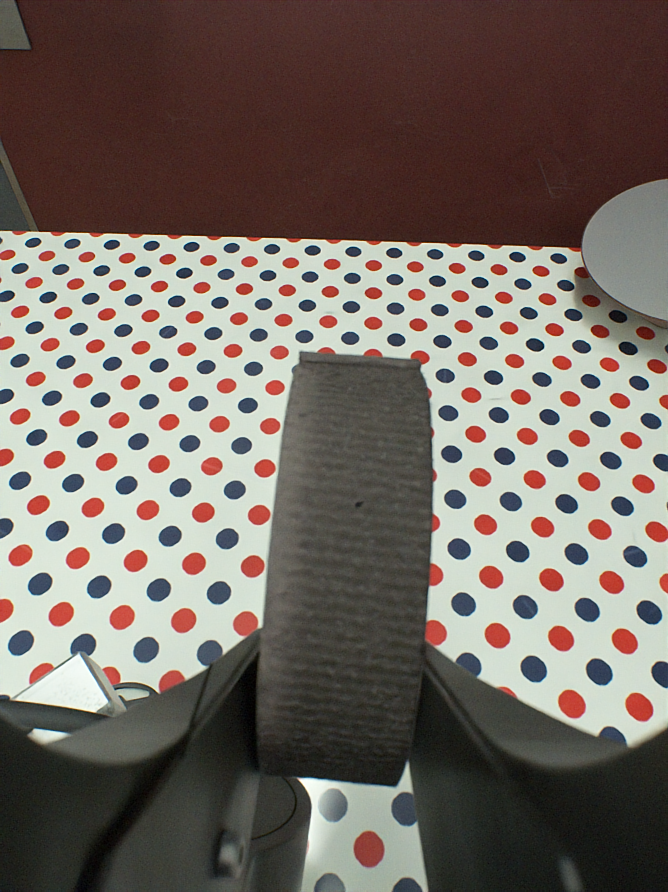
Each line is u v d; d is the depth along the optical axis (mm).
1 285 705
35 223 1035
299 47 797
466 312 678
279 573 99
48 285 704
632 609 486
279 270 718
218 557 512
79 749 63
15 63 834
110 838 50
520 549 516
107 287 702
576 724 438
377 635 98
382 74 816
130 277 712
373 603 98
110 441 579
